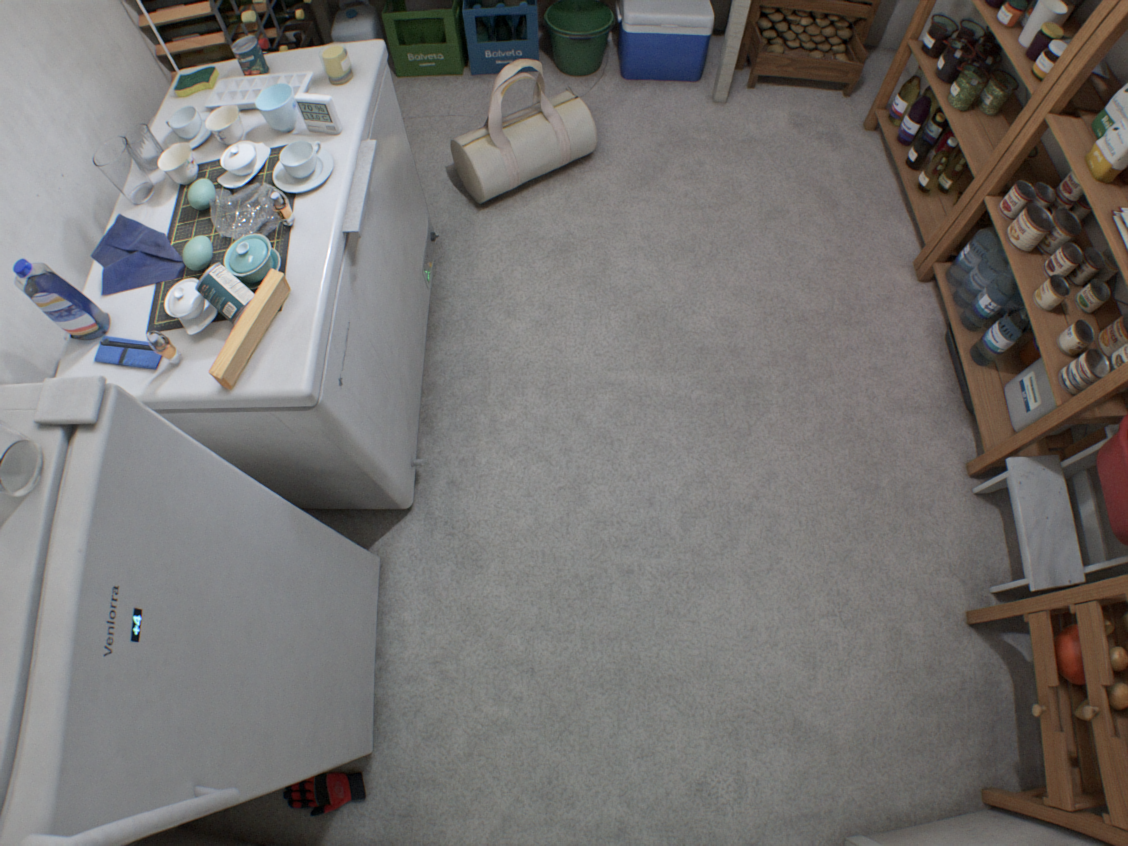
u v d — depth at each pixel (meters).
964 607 1.699
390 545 1.782
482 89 2.506
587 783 1.537
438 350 2.023
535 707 1.615
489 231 2.207
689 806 1.509
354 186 1.238
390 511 1.821
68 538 0.567
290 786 1.495
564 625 1.700
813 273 2.148
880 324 2.071
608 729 1.593
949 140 1.911
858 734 1.570
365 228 1.356
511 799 1.519
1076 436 1.761
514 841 1.474
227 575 0.889
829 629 1.688
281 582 1.082
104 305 1.110
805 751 1.558
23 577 0.544
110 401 0.633
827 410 1.947
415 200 1.831
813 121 2.455
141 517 0.682
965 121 1.812
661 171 2.321
